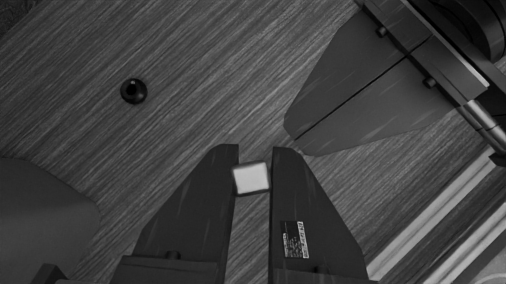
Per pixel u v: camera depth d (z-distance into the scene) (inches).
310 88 6.15
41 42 23.62
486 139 5.67
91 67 22.99
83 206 19.41
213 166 5.54
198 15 22.85
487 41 4.80
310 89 6.15
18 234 13.25
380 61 5.69
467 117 5.74
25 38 23.78
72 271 21.03
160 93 22.26
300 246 4.18
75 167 22.03
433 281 18.03
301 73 21.61
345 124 5.92
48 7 23.99
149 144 21.81
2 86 23.38
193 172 5.42
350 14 21.90
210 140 21.49
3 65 23.62
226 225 4.55
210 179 5.27
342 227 4.45
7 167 18.50
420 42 5.24
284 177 5.29
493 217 18.23
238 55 22.17
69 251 18.29
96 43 23.23
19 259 13.48
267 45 22.09
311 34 21.94
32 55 23.53
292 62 21.77
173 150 21.61
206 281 3.55
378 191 20.10
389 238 19.20
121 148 21.94
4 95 23.27
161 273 3.63
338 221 4.53
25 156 22.46
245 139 21.29
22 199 15.53
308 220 4.55
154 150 21.72
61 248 17.00
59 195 18.73
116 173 21.72
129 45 22.98
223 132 21.49
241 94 21.76
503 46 4.91
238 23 22.51
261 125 21.34
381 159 20.36
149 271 3.65
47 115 22.75
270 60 21.92
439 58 5.15
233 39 22.37
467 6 4.69
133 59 22.80
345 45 5.91
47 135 22.54
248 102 21.64
